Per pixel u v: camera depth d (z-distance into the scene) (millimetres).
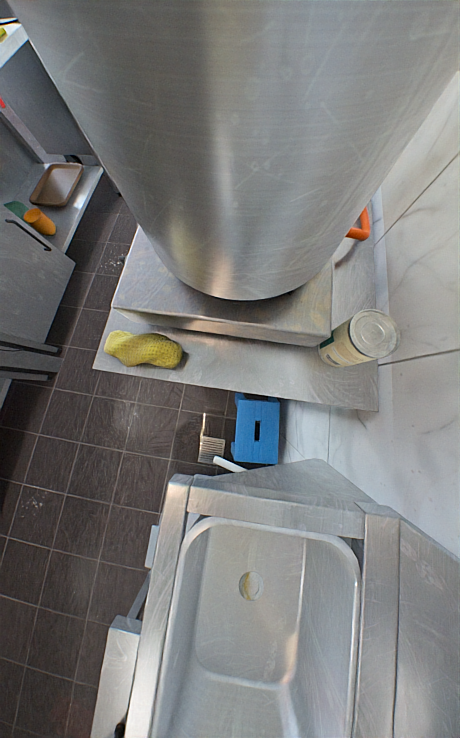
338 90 61
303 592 317
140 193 114
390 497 274
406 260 308
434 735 152
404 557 223
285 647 302
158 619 215
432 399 235
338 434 443
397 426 282
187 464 1014
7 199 1130
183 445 1036
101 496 976
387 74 60
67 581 885
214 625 309
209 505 244
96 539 930
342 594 240
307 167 85
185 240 137
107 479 994
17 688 775
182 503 244
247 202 100
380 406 323
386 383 317
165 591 222
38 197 1138
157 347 290
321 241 146
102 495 977
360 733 188
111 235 1353
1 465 1003
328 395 317
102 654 818
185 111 67
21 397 1089
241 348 335
